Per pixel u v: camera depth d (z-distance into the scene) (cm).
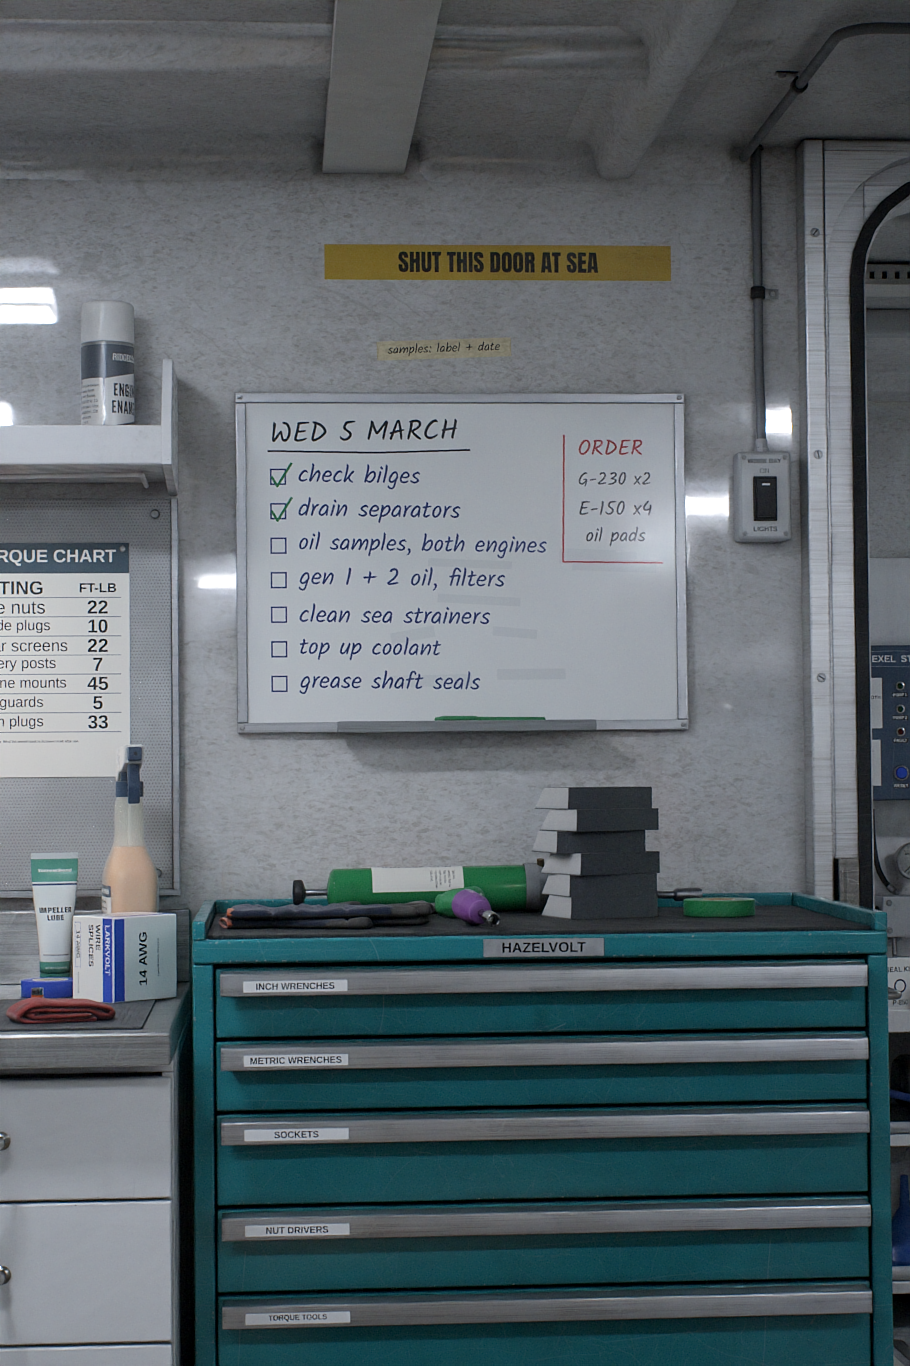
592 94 301.2
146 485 316.7
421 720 322.4
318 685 321.6
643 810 301.8
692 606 326.2
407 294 325.0
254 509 321.8
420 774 323.0
